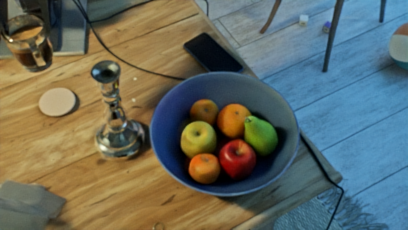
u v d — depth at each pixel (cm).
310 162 113.6
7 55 129.0
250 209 106.7
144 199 107.7
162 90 124.8
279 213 107.3
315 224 187.2
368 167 202.0
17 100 122.4
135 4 142.4
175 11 141.1
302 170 112.4
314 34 243.8
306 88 224.6
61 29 134.5
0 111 120.5
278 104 113.4
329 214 189.3
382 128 212.8
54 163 112.5
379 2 256.8
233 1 256.6
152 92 124.4
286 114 111.6
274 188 109.7
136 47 133.0
